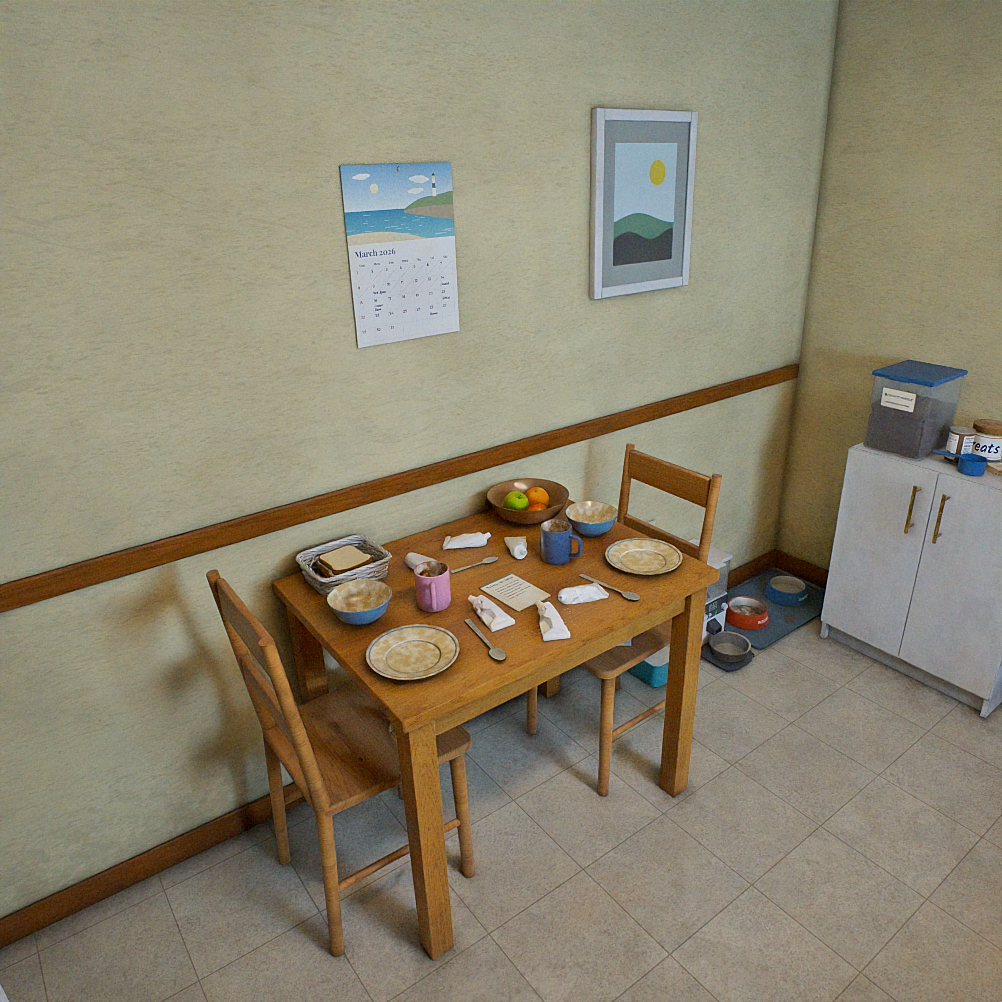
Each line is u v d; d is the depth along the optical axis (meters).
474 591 1.846
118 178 1.448
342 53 1.625
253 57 1.522
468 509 2.242
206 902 1.892
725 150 2.419
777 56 2.429
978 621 2.349
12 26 1.274
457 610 1.769
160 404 1.629
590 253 2.209
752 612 3.037
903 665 2.655
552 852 2.014
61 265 1.437
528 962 1.728
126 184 1.460
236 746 2.014
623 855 1.997
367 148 1.725
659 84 2.174
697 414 2.750
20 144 1.337
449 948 1.758
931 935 1.743
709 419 2.802
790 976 1.671
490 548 2.051
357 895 1.906
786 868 1.938
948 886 1.862
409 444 2.048
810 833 2.038
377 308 1.861
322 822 1.598
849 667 2.707
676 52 2.175
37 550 1.569
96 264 1.472
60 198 1.401
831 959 1.703
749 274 2.683
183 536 1.736
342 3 1.591
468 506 2.239
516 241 2.050
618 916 1.831
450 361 2.043
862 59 2.520
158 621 1.777
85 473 1.580
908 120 2.457
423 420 2.051
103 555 1.654
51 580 1.589
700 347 2.645
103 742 1.785
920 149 2.452
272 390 1.772
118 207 1.464
